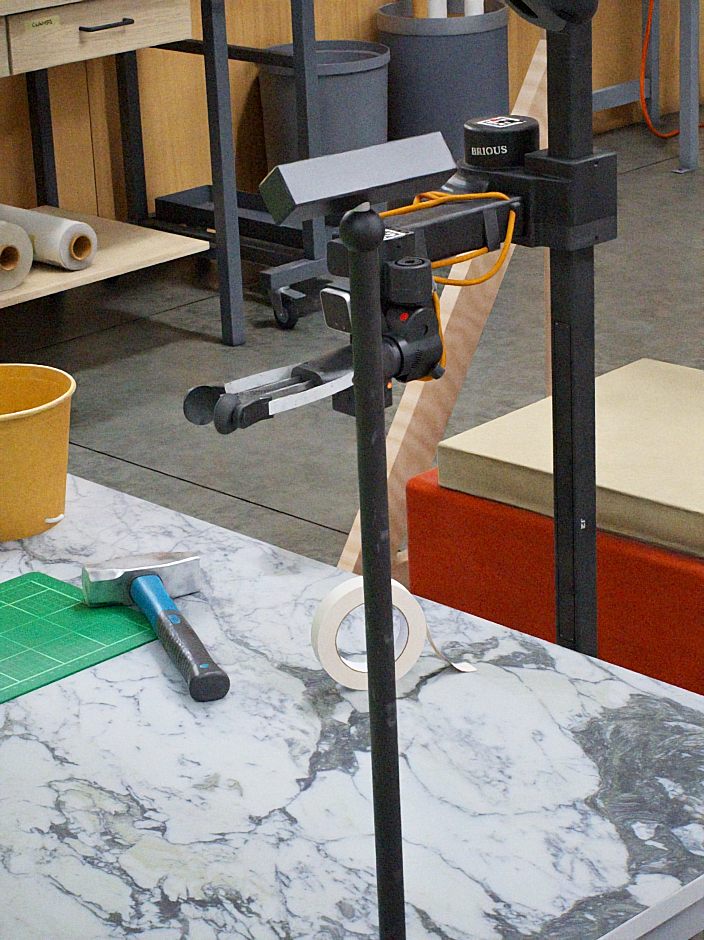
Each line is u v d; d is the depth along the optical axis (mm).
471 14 6696
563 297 2662
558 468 2740
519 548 3533
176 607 2220
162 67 6301
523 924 1728
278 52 5711
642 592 3382
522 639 2192
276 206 1395
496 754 1980
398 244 2446
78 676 2158
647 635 3397
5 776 1980
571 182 2582
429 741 2007
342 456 4901
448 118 6622
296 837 1863
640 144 7465
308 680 2130
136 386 5394
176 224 6184
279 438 5021
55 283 5302
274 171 1388
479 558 3599
